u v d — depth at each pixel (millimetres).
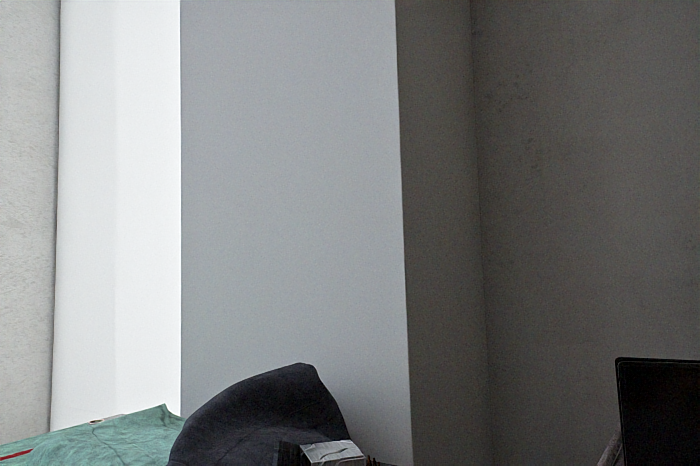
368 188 607
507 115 775
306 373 549
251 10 729
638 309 669
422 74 651
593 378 692
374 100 610
